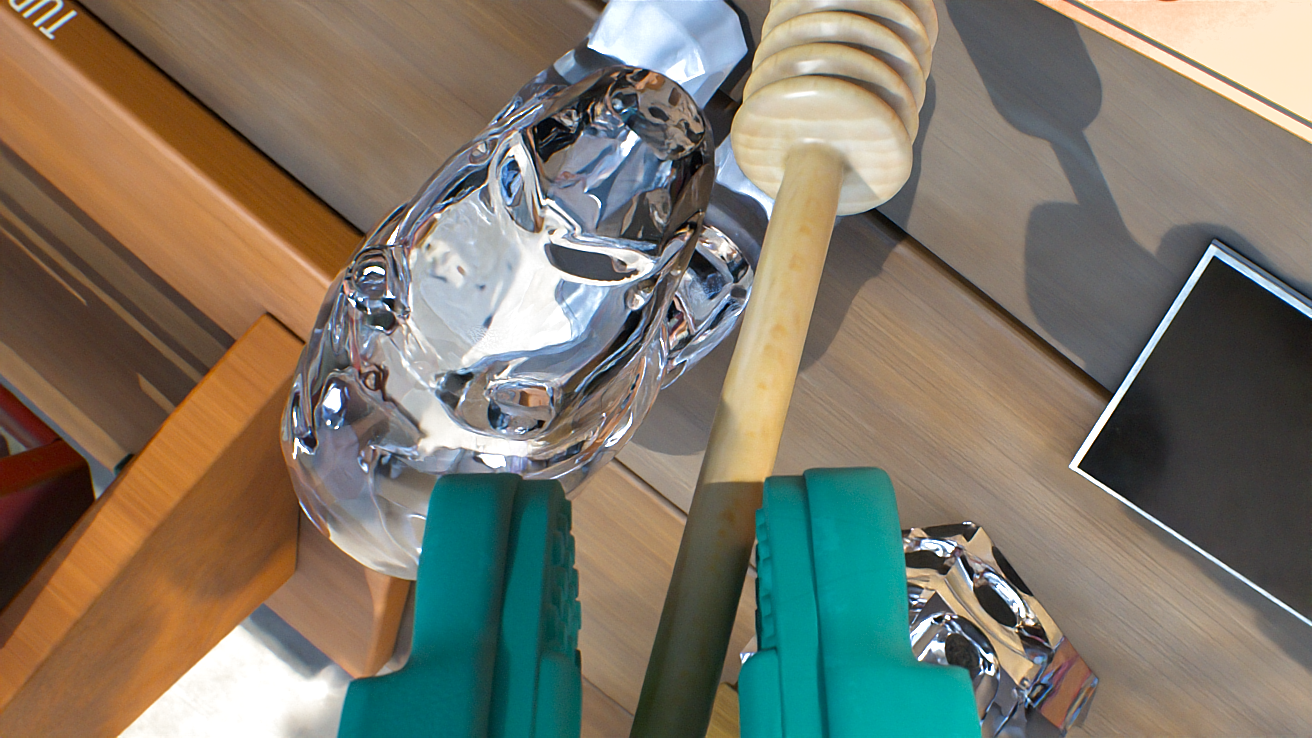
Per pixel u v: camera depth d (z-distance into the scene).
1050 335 0.283
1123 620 0.331
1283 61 0.197
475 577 0.124
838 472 0.137
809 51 0.177
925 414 0.319
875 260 0.295
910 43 0.186
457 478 0.135
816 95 0.173
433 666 0.117
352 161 0.375
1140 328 0.269
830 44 0.177
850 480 0.135
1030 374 0.293
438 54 0.325
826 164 0.176
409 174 0.364
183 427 0.404
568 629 0.136
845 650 0.120
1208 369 0.264
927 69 0.191
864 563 0.128
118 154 0.403
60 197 0.447
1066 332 0.280
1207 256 0.247
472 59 0.320
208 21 0.367
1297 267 0.241
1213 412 0.270
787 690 0.118
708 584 0.146
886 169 0.180
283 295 0.404
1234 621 0.310
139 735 0.666
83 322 0.510
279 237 0.387
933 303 0.294
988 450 0.316
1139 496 0.297
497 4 0.303
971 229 0.275
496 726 0.114
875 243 0.291
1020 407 0.301
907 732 0.114
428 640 0.120
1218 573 0.303
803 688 0.118
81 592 0.390
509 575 0.125
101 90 0.387
